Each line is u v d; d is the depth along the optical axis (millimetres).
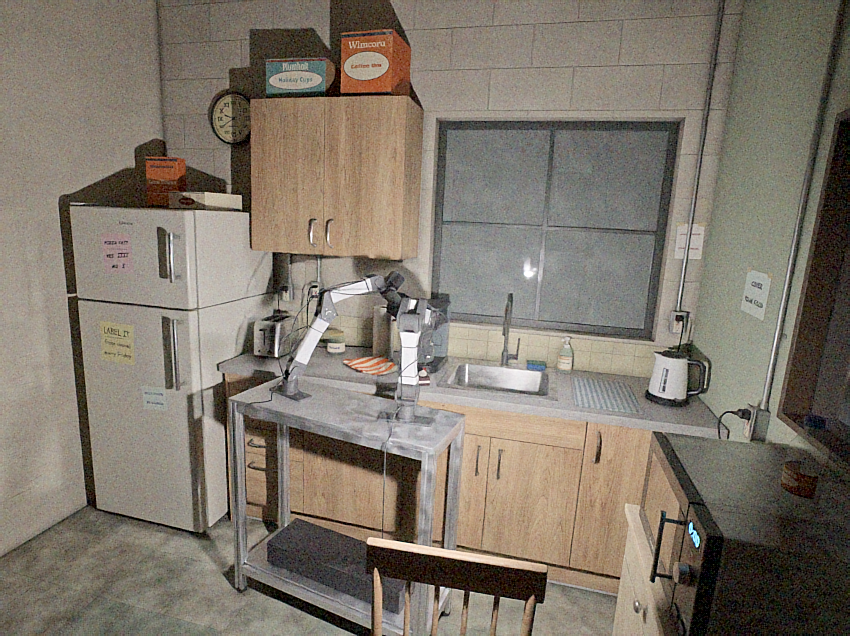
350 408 1859
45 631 1833
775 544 859
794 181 1503
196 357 2229
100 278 2260
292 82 2356
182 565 2204
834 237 1318
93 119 2457
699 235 2264
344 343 2617
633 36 2196
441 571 1091
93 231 2224
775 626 876
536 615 2007
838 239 1316
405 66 2359
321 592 1894
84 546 2299
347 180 2316
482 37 2361
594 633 1927
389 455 2229
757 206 1752
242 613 1952
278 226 2449
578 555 2078
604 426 1956
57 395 2403
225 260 2372
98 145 2497
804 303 1363
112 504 2492
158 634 1837
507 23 2321
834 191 1300
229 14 2671
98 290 2275
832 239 1320
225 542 2376
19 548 2269
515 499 2108
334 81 2422
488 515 2154
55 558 2213
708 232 2254
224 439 2492
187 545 2340
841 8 1315
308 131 2324
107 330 2301
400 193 2262
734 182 1992
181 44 2776
